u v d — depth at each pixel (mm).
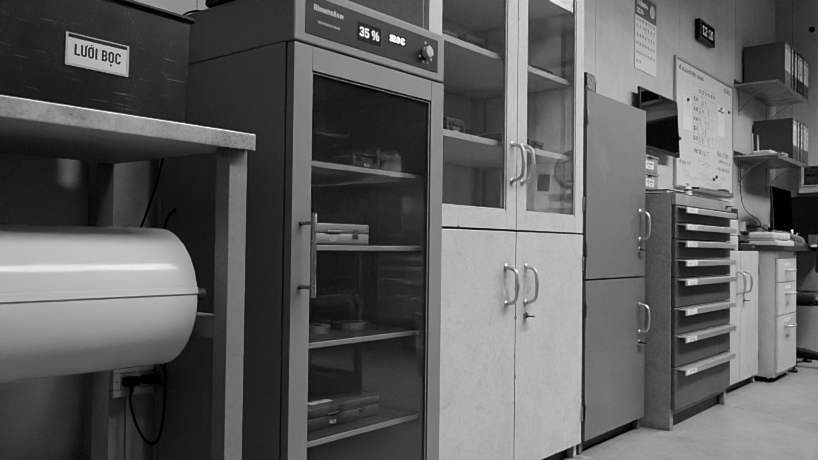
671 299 2990
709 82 5011
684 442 2806
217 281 1365
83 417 1662
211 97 1666
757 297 4091
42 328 1147
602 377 2713
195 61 1709
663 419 2991
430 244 1836
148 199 1823
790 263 4294
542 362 2378
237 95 1607
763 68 5531
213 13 1669
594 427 2661
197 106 1699
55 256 1185
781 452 2684
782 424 3119
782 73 5449
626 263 2879
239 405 1366
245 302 1572
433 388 1843
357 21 1637
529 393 2316
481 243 2116
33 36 1119
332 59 1580
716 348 3363
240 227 1370
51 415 1640
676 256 2985
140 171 1807
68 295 1174
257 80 1566
